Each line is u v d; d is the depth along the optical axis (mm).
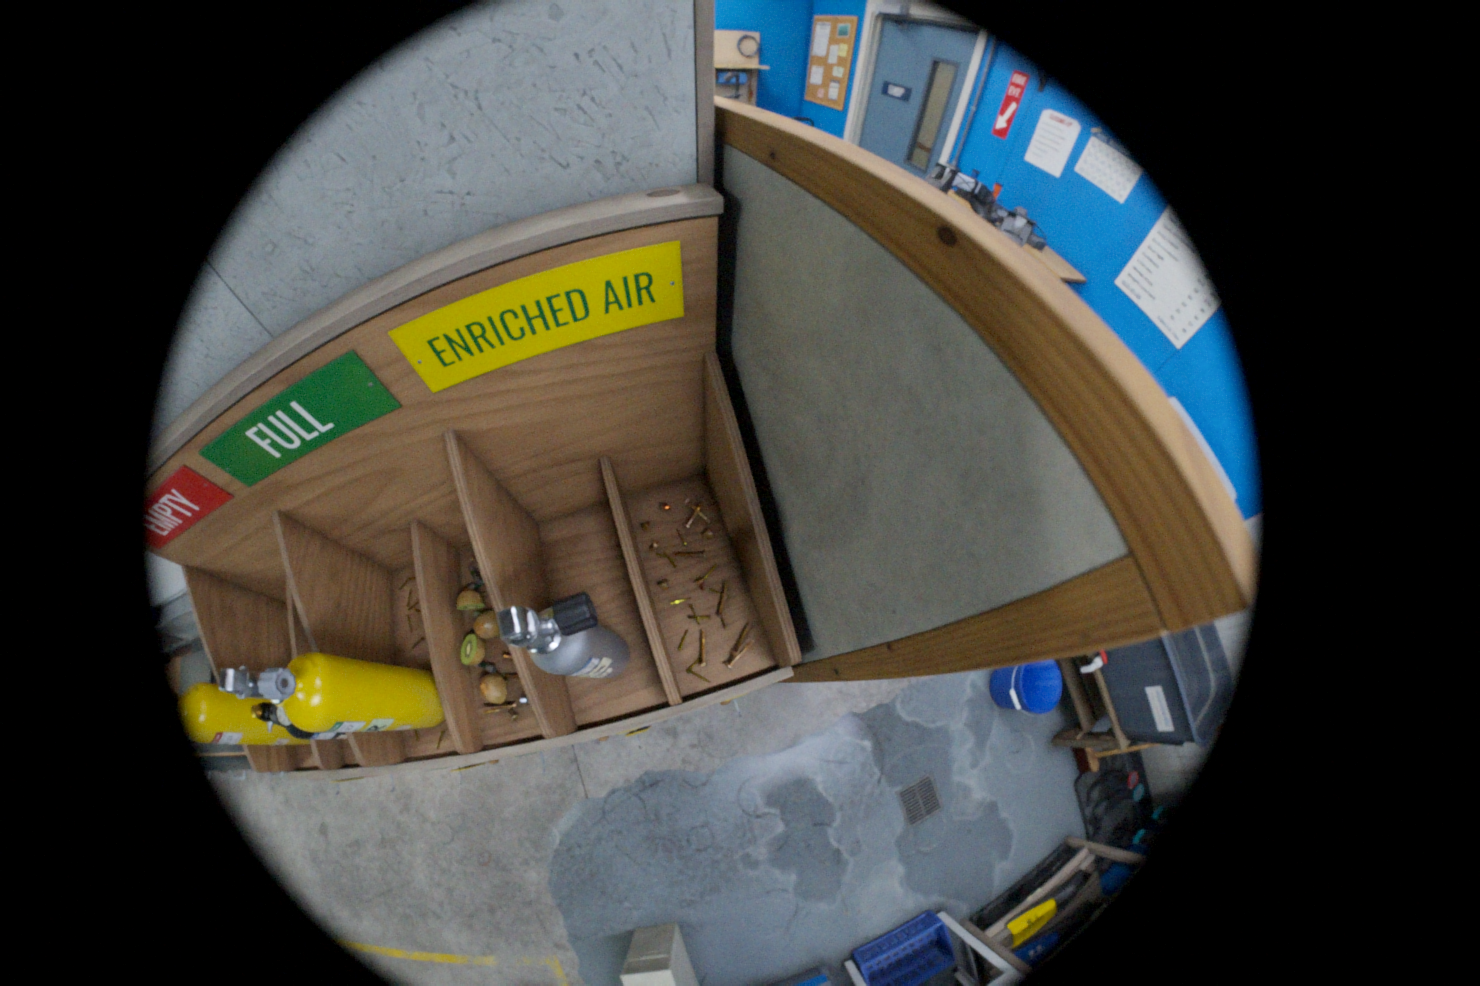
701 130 271
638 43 182
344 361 291
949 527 207
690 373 519
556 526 733
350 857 1021
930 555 232
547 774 1319
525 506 669
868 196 169
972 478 178
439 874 1065
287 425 307
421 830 1151
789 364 357
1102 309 1008
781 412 416
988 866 1047
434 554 608
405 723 460
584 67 190
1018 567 159
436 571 599
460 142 209
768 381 423
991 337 137
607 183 298
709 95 239
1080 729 1149
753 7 1345
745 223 329
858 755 1341
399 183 214
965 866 1066
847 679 437
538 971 896
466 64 152
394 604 657
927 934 937
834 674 480
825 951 956
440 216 261
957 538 202
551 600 668
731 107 258
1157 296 742
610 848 1189
